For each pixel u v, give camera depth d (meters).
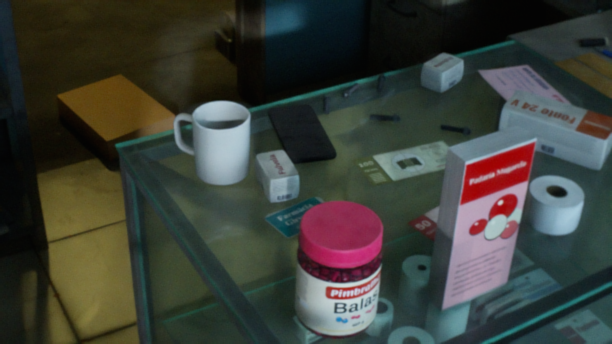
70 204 2.821
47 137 3.166
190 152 1.273
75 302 2.432
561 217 1.117
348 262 0.922
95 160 3.035
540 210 1.127
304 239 0.939
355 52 3.346
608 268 1.087
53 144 3.126
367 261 0.931
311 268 0.947
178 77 3.534
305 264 0.953
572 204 1.116
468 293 1.020
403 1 2.981
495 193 0.949
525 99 1.329
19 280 2.510
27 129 2.399
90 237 2.677
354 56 3.353
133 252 1.430
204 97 3.393
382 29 3.147
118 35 3.875
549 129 1.275
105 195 2.860
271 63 3.190
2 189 2.722
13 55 2.272
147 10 4.099
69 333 2.329
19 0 4.242
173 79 3.520
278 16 3.102
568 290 1.072
